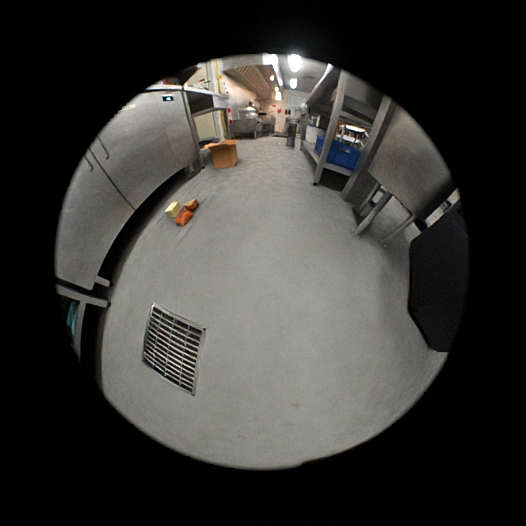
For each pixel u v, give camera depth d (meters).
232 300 0.363
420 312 0.211
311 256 0.438
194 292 0.370
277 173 0.790
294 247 0.456
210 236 0.481
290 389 0.226
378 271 0.406
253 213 0.545
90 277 0.175
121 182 0.248
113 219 0.278
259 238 0.474
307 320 0.333
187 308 0.343
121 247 0.475
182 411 0.144
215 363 0.265
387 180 0.214
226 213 0.548
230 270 0.411
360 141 1.088
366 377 0.203
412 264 0.380
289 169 0.851
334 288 0.379
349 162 0.492
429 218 0.459
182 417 0.127
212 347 0.290
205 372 0.246
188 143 0.568
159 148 0.365
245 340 0.306
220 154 0.756
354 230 0.511
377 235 0.516
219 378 0.241
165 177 0.538
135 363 0.199
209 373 0.246
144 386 0.156
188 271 0.406
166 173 0.530
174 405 0.151
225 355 0.281
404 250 0.476
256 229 0.497
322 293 0.372
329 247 0.460
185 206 0.507
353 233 0.500
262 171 0.807
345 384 0.208
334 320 0.327
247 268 0.415
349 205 0.630
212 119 1.174
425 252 0.285
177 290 0.370
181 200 0.642
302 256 0.438
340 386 0.208
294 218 0.533
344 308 0.343
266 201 0.593
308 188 0.686
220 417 0.159
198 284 0.384
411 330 0.242
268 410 0.186
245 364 0.270
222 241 0.468
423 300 0.207
